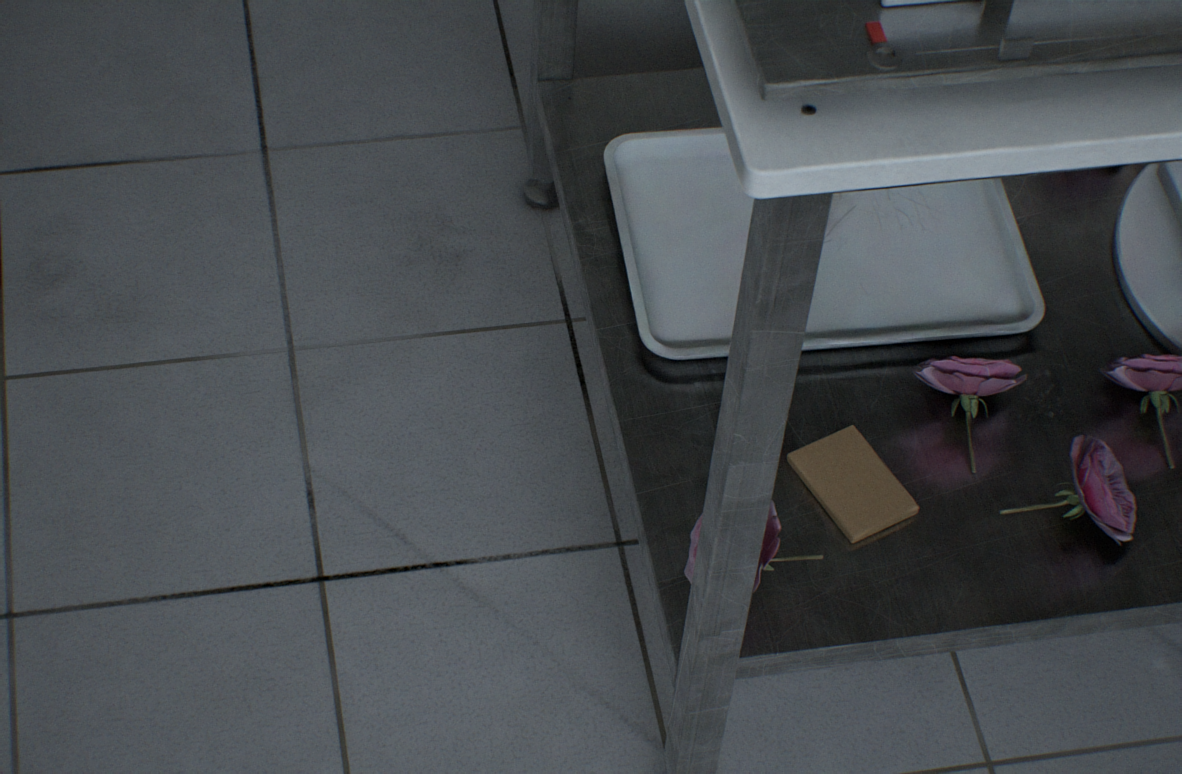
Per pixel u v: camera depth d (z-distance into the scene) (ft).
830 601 6.701
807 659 6.631
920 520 6.901
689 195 7.667
